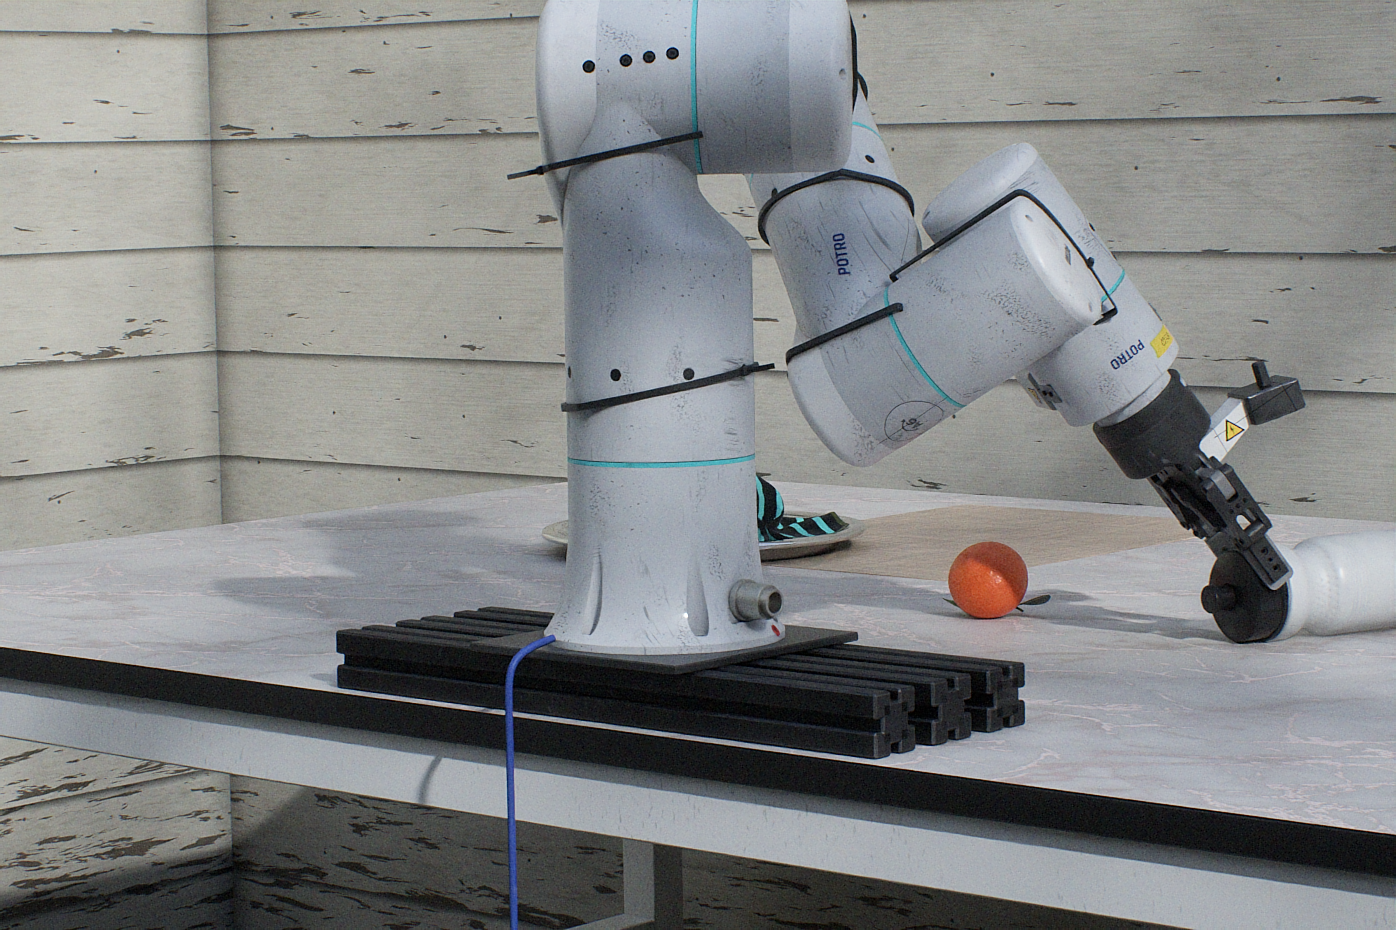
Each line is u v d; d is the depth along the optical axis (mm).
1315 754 2038
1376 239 3406
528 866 4242
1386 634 2526
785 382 3913
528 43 4130
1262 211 3488
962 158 3727
